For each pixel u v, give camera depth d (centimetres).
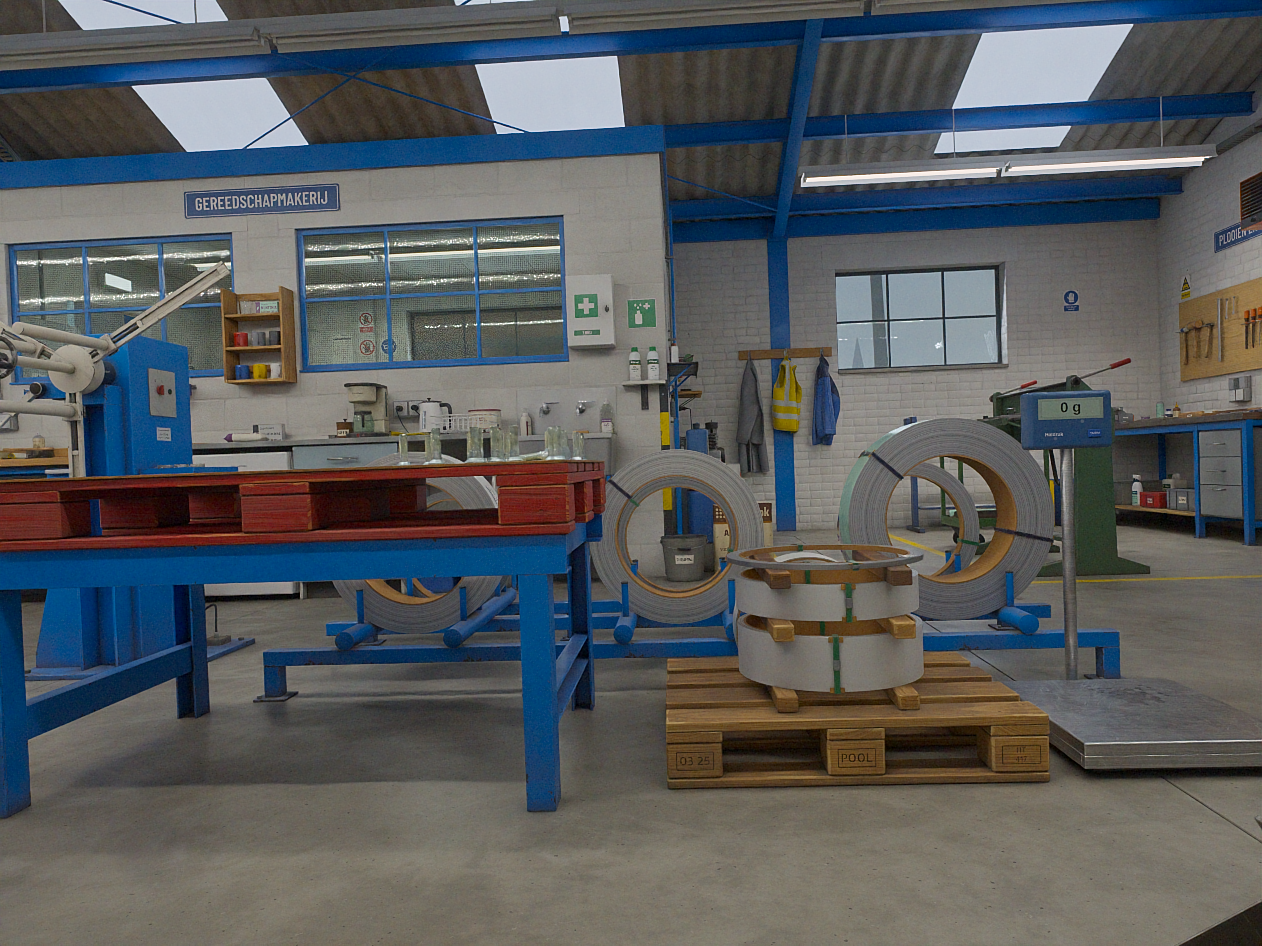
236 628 400.6
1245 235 683.8
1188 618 345.2
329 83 652.8
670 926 129.2
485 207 533.2
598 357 531.3
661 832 162.3
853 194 783.6
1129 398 815.0
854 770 181.5
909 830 159.3
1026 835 155.5
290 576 176.1
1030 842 152.7
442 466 172.8
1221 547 578.2
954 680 212.6
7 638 182.4
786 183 738.7
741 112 687.1
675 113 686.9
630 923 130.5
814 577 231.2
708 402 836.7
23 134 698.8
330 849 160.1
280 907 139.1
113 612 310.8
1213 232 725.1
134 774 205.0
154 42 451.0
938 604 272.7
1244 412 629.7
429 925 132.0
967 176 682.3
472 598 282.8
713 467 284.6
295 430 542.6
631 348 523.6
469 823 169.6
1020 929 125.0
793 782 182.2
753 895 137.6
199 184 542.9
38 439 540.3
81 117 685.2
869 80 662.1
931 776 180.9
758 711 189.0
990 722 180.1
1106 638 254.8
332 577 175.6
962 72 654.3
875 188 785.2
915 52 630.3
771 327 831.5
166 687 290.6
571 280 516.1
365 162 532.9
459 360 539.5
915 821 163.2
